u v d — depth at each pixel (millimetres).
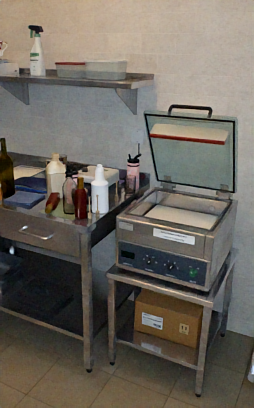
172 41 2093
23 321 2578
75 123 2531
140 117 2316
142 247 1905
